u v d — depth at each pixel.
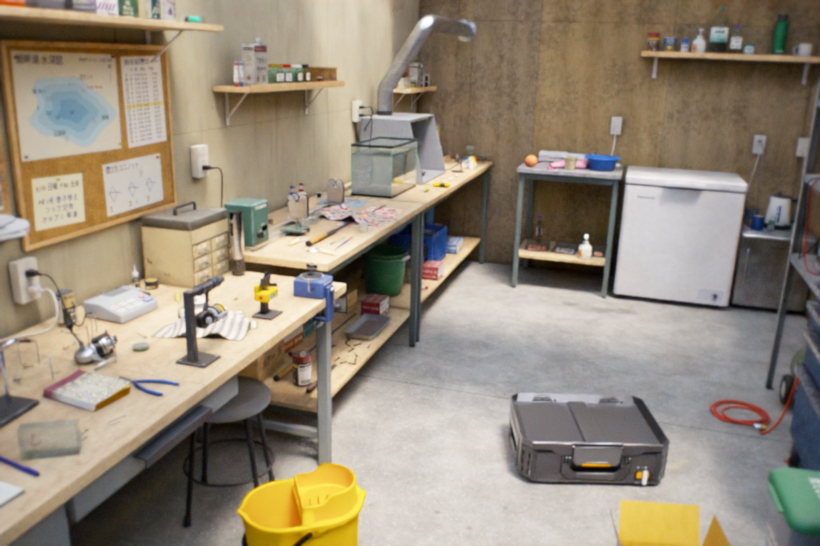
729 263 4.586
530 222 5.424
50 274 2.151
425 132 4.788
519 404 2.986
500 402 3.345
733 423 3.199
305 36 3.590
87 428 1.535
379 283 4.109
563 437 2.729
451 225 5.677
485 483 2.695
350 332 3.578
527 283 5.172
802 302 4.579
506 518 2.489
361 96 4.400
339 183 3.543
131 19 2.016
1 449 1.441
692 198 4.549
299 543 1.994
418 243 3.809
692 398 3.435
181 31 2.398
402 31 4.994
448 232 5.700
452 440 2.997
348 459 2.831
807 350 2.687
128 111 2.381
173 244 2.450
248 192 3.228
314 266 2.420
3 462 1.395
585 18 4.977
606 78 5.042
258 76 2.968
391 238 4.721
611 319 4.485
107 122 2.292
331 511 2.053
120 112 2.346
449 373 3.642
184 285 2.482
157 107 2.524
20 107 1.955
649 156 5.097
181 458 2.798
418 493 2.620
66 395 1.640
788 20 4.610
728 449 2.977
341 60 4.049
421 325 4.292
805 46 4.510
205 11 2.755
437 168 4.830
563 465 2.662
